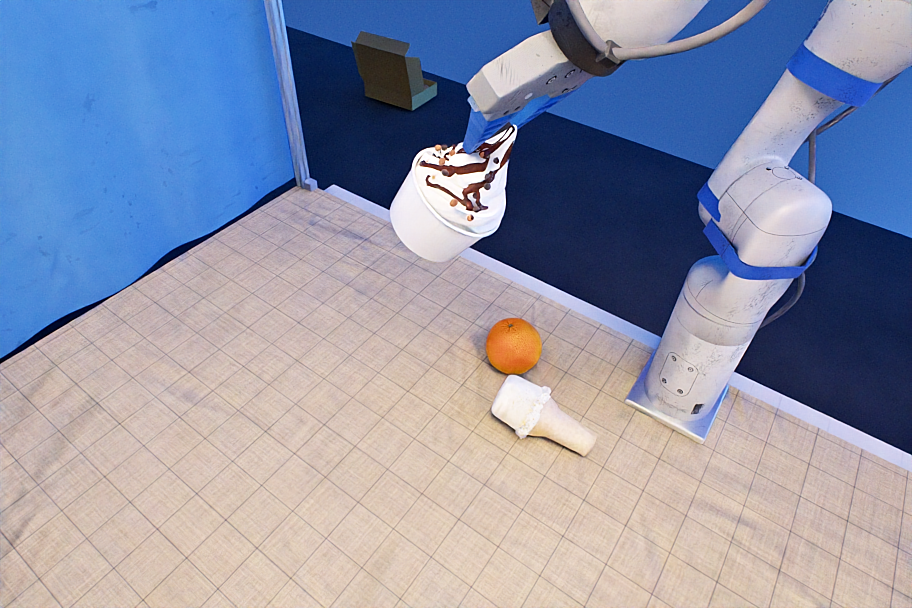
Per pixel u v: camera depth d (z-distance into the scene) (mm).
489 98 347
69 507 631
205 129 902
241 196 1022
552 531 627
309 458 684
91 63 730
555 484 668
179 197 920
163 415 722
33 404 728
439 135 2851
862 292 2083
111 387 751
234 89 925
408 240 513
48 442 689
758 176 530
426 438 709
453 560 602
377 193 2467
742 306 579
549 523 633
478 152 465
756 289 563
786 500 658
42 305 810
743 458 697
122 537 609
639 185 2567
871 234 2346
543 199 2465
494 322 855
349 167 2614
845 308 2019
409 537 618
